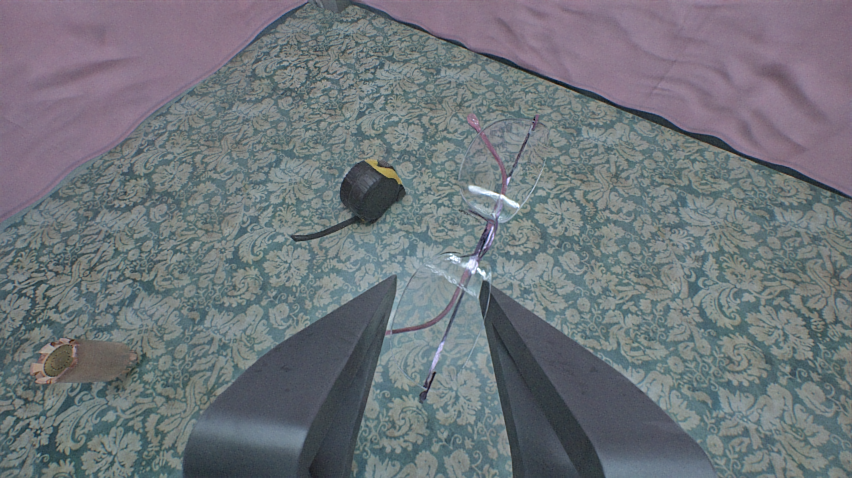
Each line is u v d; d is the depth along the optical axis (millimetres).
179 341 325
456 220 367
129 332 332
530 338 81
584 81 434
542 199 372
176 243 374
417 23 525
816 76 299
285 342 71
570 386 64
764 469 254
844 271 317
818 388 276
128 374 314
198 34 461
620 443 51
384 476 266
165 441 287
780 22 284
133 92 441
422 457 271
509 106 438
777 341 294
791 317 302
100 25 380
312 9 564
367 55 502
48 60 359
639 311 312
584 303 318
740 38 311
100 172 428
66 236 387
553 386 64
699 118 382
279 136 438
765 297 311
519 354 82
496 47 473
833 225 338
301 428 50
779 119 337
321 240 365
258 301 338
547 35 413
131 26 401
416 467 268
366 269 347
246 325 328
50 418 300
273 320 329
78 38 372
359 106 454
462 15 465
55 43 359
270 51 520
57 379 252
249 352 316
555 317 314
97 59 394
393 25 531
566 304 319
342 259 354
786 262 324
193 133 450
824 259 324
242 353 316
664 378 286
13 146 375
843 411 268
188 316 335
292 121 449
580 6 365
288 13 858
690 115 387
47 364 259
